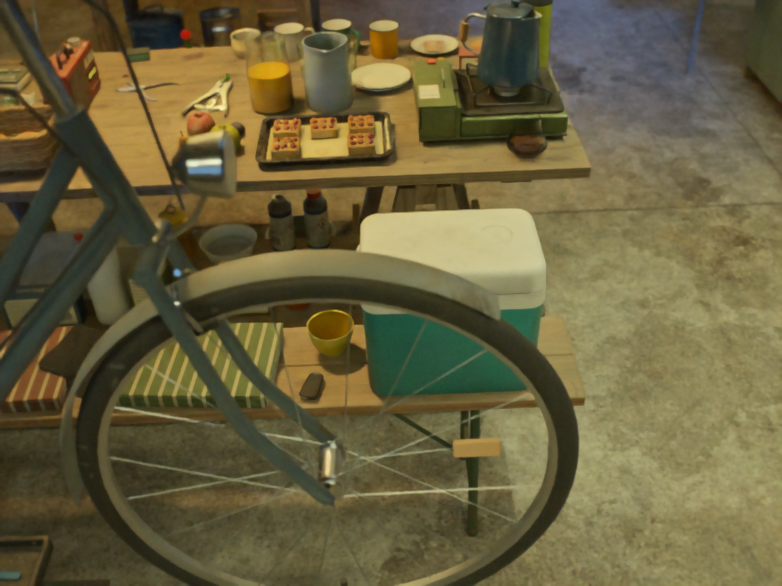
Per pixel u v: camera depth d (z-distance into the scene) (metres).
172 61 2.383
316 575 1.932
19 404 1.726
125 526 1.223
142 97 0.893
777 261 2.817
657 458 2.169
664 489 2.090
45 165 1.898
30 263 2.336
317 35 2.067
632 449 2.196
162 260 0.933
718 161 3.353
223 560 1.971
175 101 2.173
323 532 2.024
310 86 2.051
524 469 2.156
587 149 3.463
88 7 5.053
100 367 1.044
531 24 1.862
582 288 2.737
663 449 2.192
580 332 2.567
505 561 1.291
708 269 2.795
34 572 1.570
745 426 2.244
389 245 1.629
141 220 0.910
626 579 1.896
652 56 4.191
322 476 1.155
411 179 1.847
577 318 2.619
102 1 3.398
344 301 0.987
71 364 1.804
